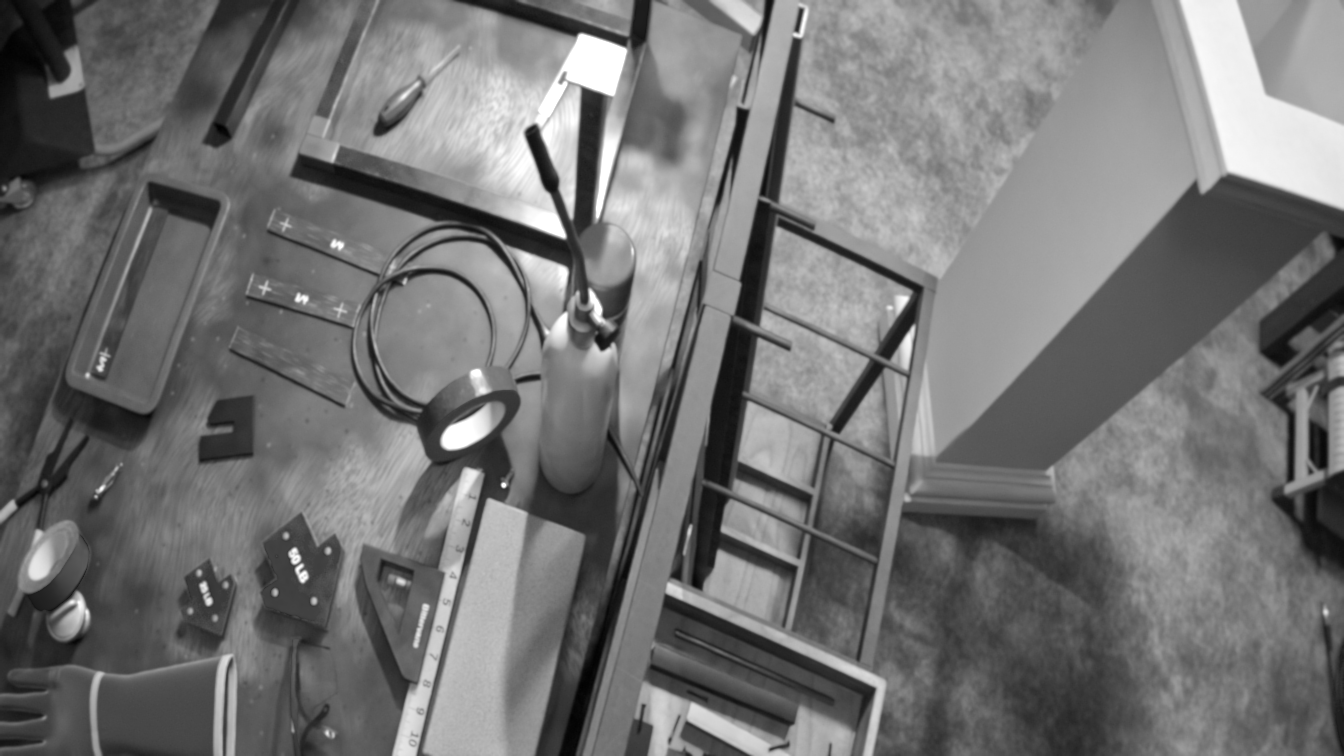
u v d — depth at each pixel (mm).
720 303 666
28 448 2037
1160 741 1894
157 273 1112
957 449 1784
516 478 1064
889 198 2119
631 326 1094
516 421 1075
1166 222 1037
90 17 2249
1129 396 1499
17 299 2104
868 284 2080
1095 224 1198
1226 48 814
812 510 1886
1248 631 1934
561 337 815
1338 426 1741
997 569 1965
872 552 1974
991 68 2193
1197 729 1897
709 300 666
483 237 1109
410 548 1052
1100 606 1949
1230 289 1143
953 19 2220
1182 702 1908
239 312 1104
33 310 2097
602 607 1959
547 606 974
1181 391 2038
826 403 2030
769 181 1019
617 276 886
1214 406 2032
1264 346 2034
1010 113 2169
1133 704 1910
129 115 2186
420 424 987
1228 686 1912
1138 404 2032
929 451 1861
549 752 1014
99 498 1067
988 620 1946
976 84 2183
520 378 1079
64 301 2099
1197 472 2002
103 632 1040
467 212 1108
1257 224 994
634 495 1998
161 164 1143
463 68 1158
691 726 1283
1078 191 1238
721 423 1241
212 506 1063
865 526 1983
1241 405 2033
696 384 655
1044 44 2213
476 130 1141
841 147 2143
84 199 2146
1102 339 1334
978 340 1630
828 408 2028
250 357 1090
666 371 2044
